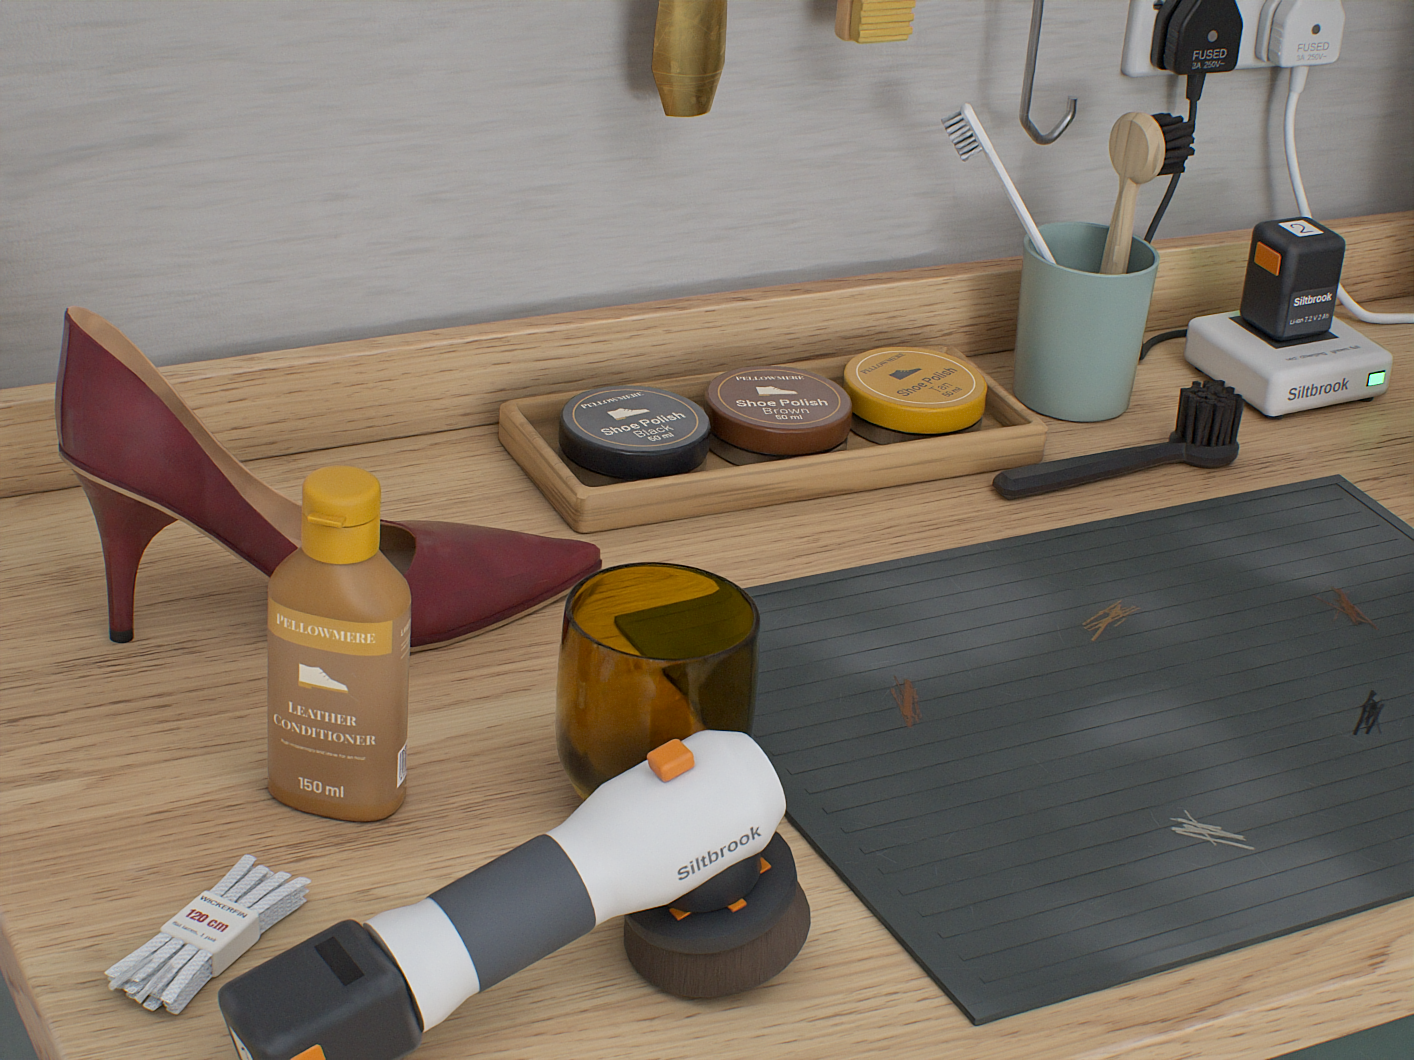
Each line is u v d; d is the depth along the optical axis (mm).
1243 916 1102
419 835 1111
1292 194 1648
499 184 1407
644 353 1449
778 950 1027
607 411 1382
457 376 1405
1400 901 1123
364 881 1081
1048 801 1163
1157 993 1059
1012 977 1056
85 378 1140
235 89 1317
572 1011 1022
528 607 1263
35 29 1257
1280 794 1180
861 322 1503
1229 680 1261
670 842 990
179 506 1170
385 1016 952
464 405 1415
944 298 1520
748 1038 1017
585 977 1041
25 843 1082
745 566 1322
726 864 1008
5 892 1053
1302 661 1281
